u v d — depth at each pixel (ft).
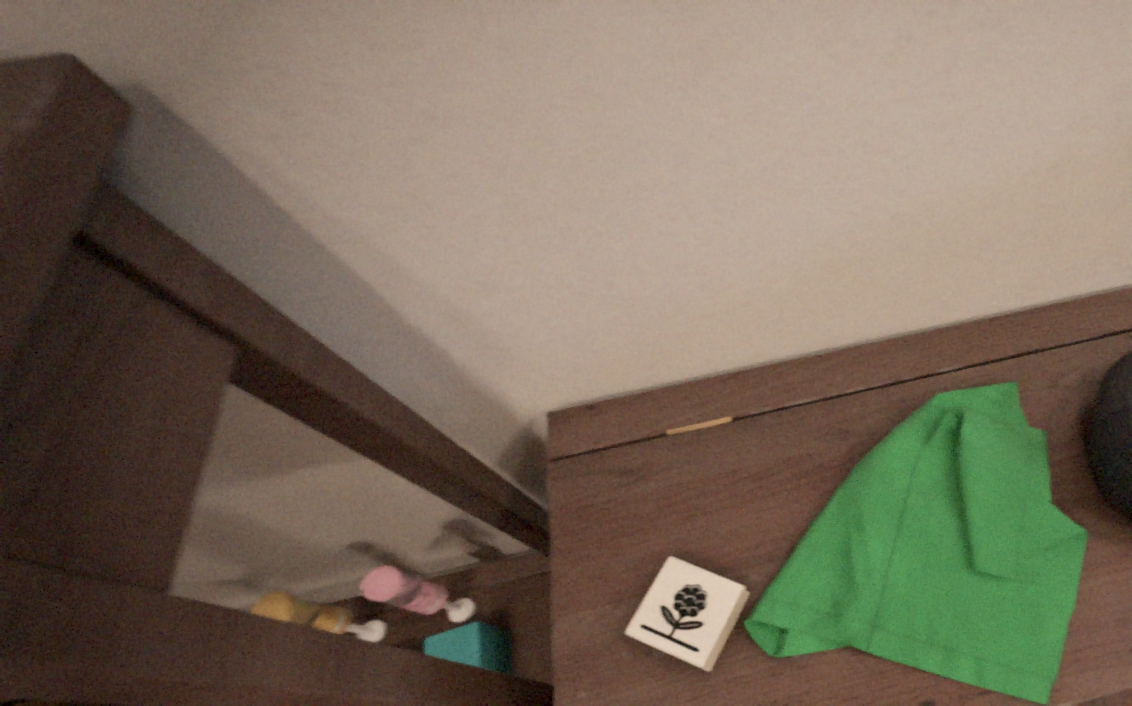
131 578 0.899
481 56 1.079
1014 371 1.992
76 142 0.865
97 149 0.892
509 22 1.045
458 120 1.161
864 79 1.300
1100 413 1.664
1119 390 1.646
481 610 2.481
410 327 1.563
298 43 0.995
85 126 0.883
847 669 1.546
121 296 0.983
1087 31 1.337
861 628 1.557
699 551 1.698
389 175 1.217
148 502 0.948
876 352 2.031
